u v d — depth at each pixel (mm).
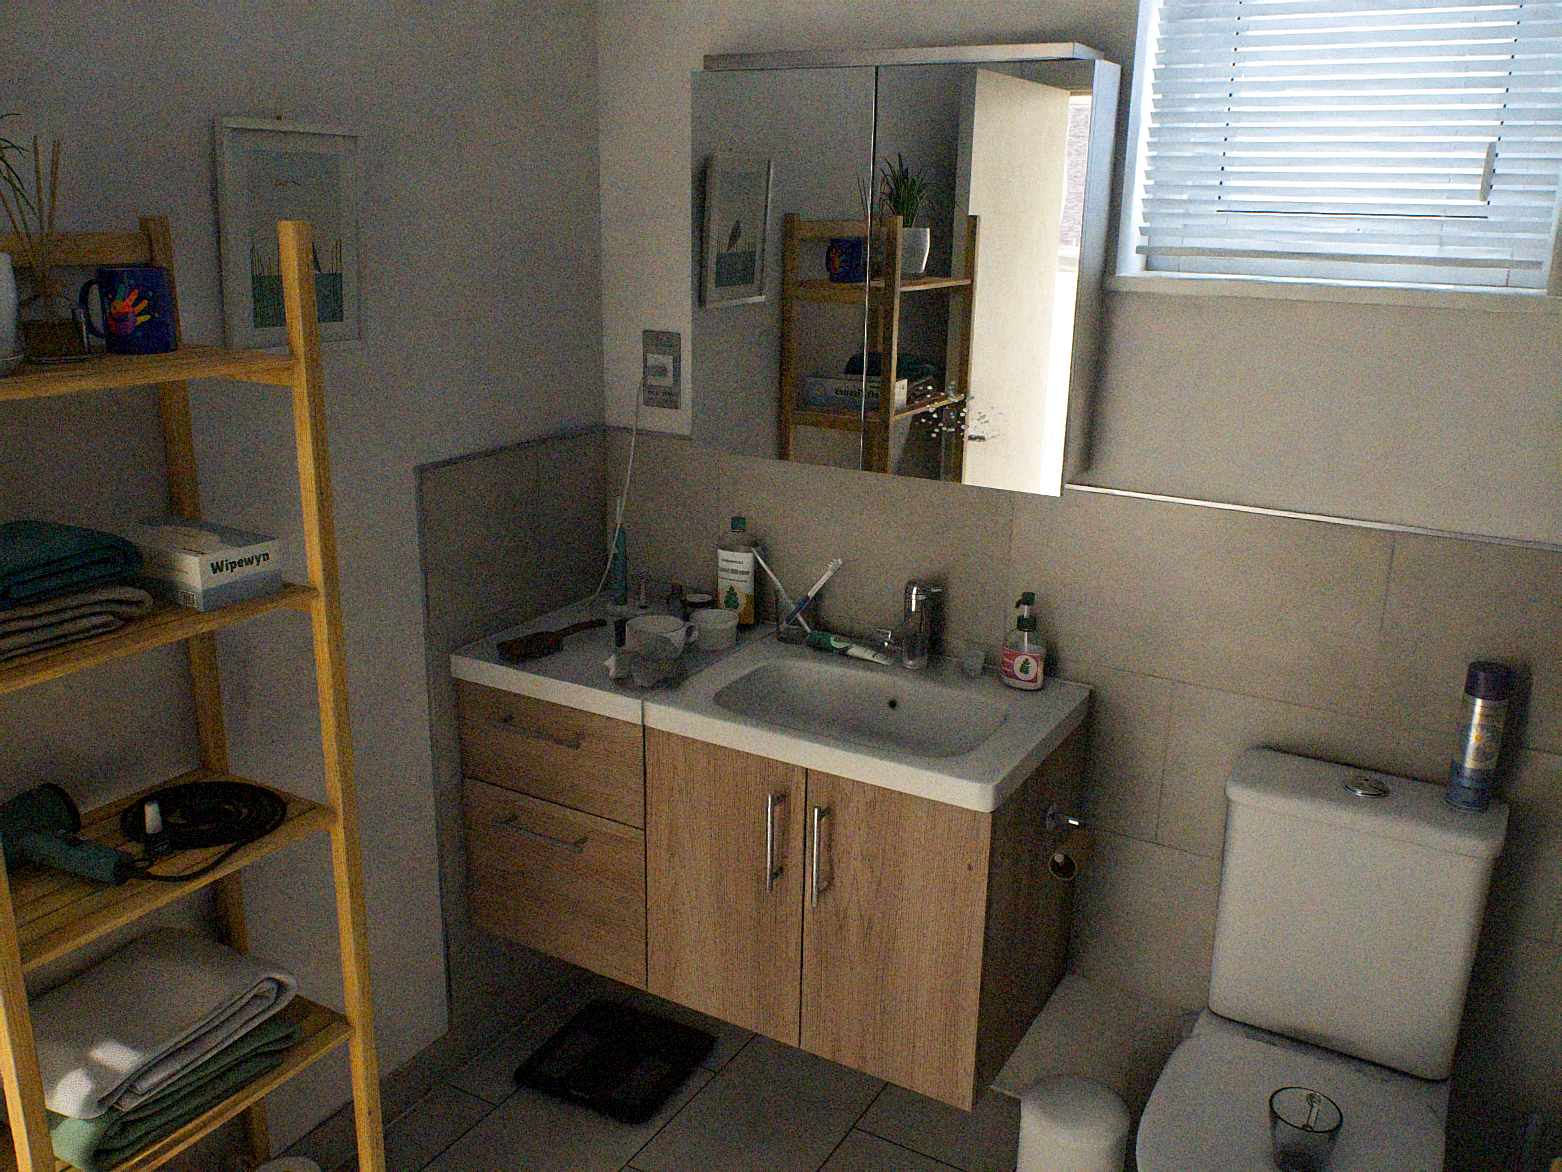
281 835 1746
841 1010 2138
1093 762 2312
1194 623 2163
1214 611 2142
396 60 2074
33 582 1460
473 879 2511
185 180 1795
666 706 2158
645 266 2543
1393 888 1929
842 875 2073
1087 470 2200
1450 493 1935
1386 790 1979
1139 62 2033
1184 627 2173
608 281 2595
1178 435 2112
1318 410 1998
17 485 1662
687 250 2487
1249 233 2051
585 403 2618
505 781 2403
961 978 2007
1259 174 2023
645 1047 2644
